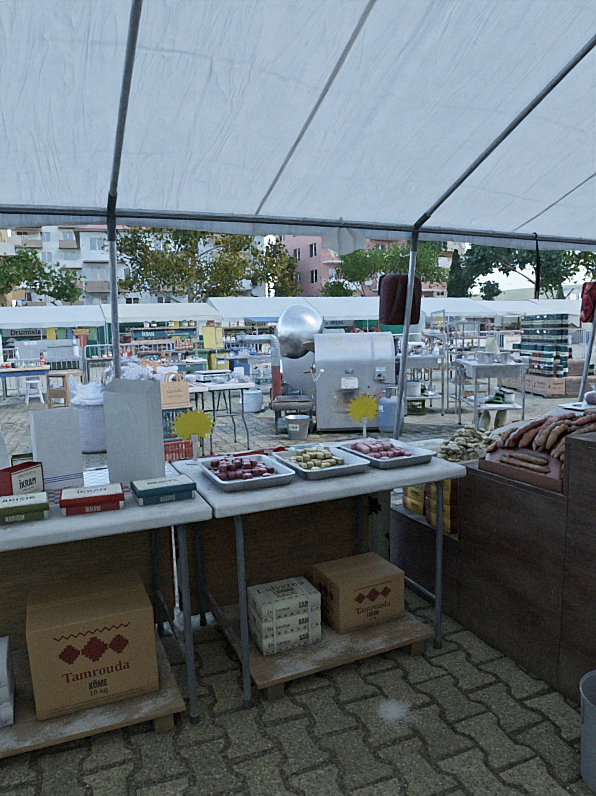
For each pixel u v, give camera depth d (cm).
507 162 324.0
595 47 246.3
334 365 664.9
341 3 200.0
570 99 278.5
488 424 646.9
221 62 220.0
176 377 512.3
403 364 399.3
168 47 209.4
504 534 204.3
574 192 360.7
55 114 226.7
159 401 186.9
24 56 195.3
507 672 196.9
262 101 242.3
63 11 183.6
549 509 183.9
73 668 167.8
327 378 667.1
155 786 149.7
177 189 293.3
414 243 375.3
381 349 665.3
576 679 176.9
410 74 240.8
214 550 241.8
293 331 798.0
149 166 272.3
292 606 201.6
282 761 158.9
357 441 256.1
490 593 213.2
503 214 380.7
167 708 171.1
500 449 209.8
